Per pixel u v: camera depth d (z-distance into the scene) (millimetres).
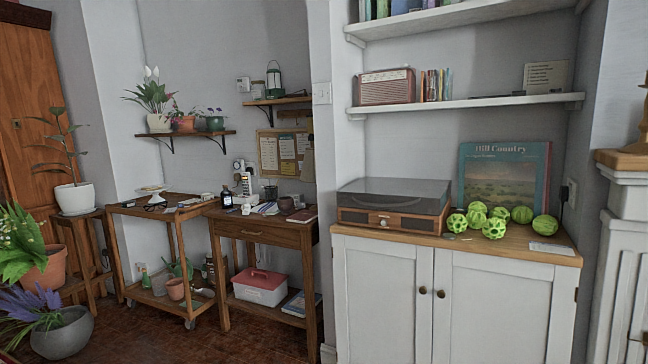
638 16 869
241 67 1948
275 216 1656
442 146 1500
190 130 2095
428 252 1181
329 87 1310
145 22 2253
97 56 2059
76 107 2222
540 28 1250
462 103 1210
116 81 2166
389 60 1534
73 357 1806
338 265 1378
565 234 1145
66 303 2275
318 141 1394
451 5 1164
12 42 1991
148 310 2218
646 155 787
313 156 1630
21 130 2046
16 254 1749
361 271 1340
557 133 1290
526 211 1243
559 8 1202
